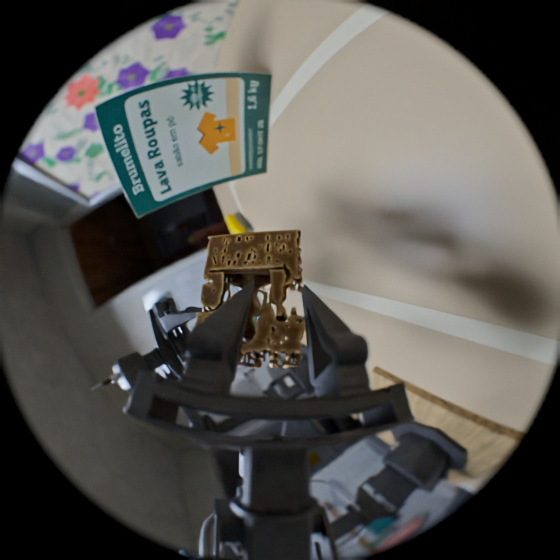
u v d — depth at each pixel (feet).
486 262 0.237
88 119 0.382
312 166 0.649
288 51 0.293
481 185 0.178
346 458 3.061
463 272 0.315
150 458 2.654
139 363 0.577
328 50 0.215
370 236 0.589
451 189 0.259
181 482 2.729
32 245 1.452
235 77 0.395
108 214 7.911
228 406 0.194
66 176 0.658
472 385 0.309
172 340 0.692
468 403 0.316
